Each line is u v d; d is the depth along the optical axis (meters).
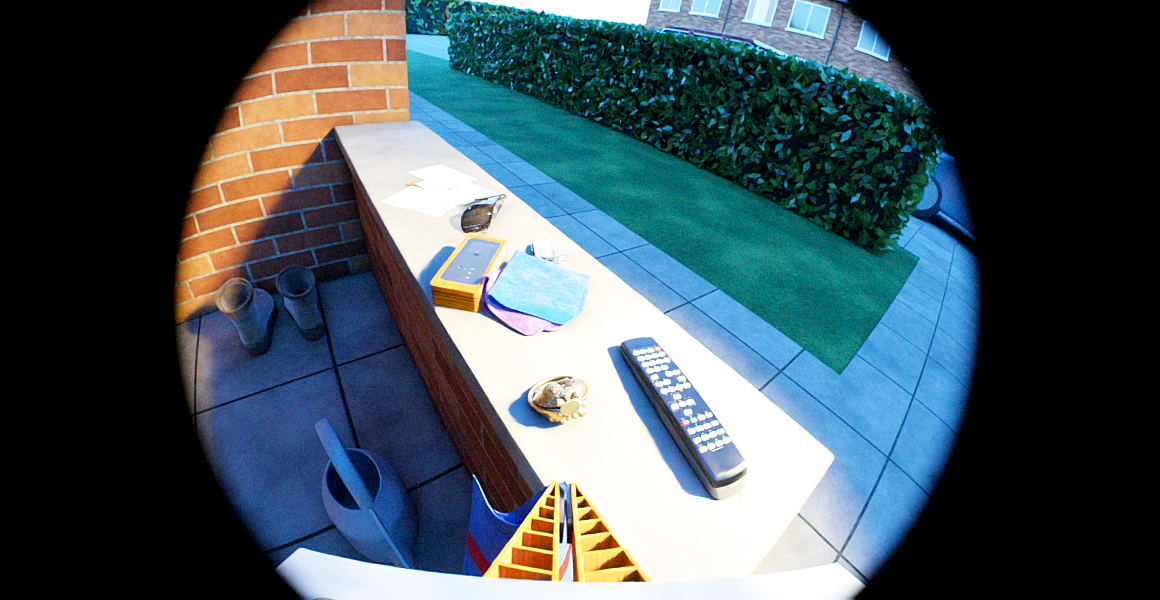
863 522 0.833
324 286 1.252
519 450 0.316
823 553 0.764
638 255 1.798
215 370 0.884
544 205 2.107
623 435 0.339
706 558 0.259
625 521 0.276
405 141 0.952
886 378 1.330
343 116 1.012
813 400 1.179
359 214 1.203
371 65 0.975
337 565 0.053
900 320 1.730
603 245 1.825
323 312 1.153
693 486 0.307
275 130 0.910
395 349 1.082
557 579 0.082
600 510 0.280
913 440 1.081
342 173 1.108
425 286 0.469
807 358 1.357
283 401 0.869
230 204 0.931
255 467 0.716
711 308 1.526
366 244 1.258
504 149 2.883
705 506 0.294
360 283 1.299
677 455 0.330
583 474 0.303
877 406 1.196
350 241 1.256
